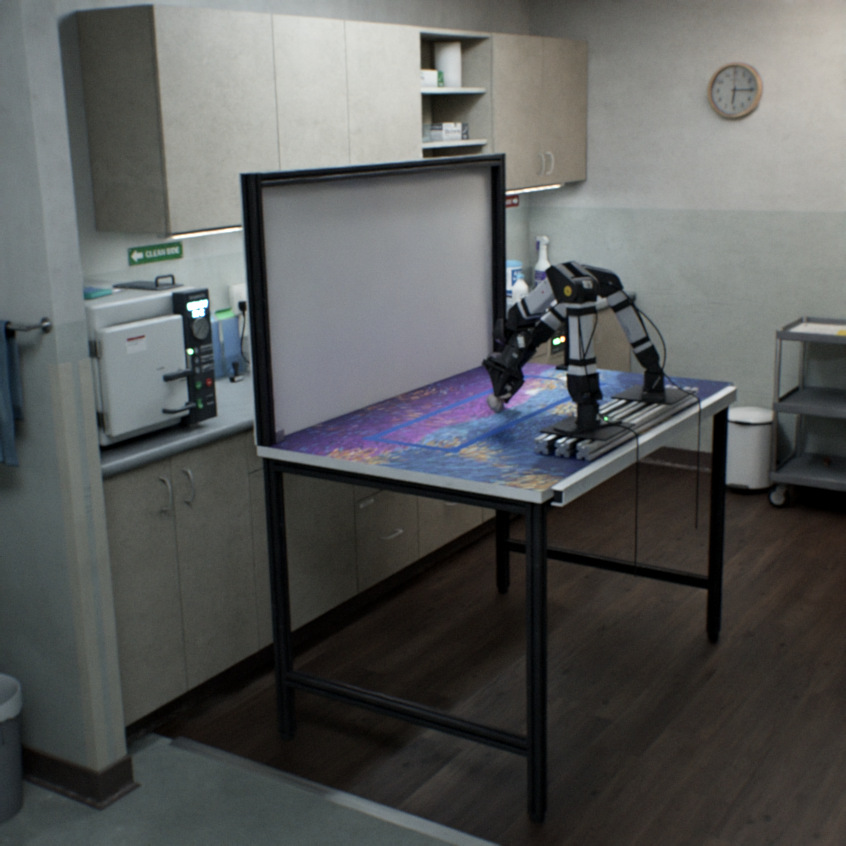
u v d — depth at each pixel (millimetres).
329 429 3573
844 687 3874
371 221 3757
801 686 3886
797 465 5745
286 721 3605
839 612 4445
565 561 4502
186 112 3794
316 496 4150
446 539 4925
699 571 4868
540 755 3123
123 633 3453
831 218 5622
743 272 5900
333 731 3672
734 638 4247
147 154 3774
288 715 3602
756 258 5851
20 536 3252
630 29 5944
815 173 5617
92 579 3191
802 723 3654
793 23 5529
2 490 3251
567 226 6354
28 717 3410
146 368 3433
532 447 3325
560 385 4073
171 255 4267
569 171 6059
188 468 3601
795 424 5924
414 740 3607
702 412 3743
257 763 3495
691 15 5769
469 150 5483
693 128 5880
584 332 3274
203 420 3656
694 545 5158
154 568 3528
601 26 6020
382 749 3560
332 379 3679
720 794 3288
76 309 3044
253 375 3364
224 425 3694
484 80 5367
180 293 3525
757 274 5865
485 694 3880
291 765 3486
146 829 3191
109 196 3904
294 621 4124
